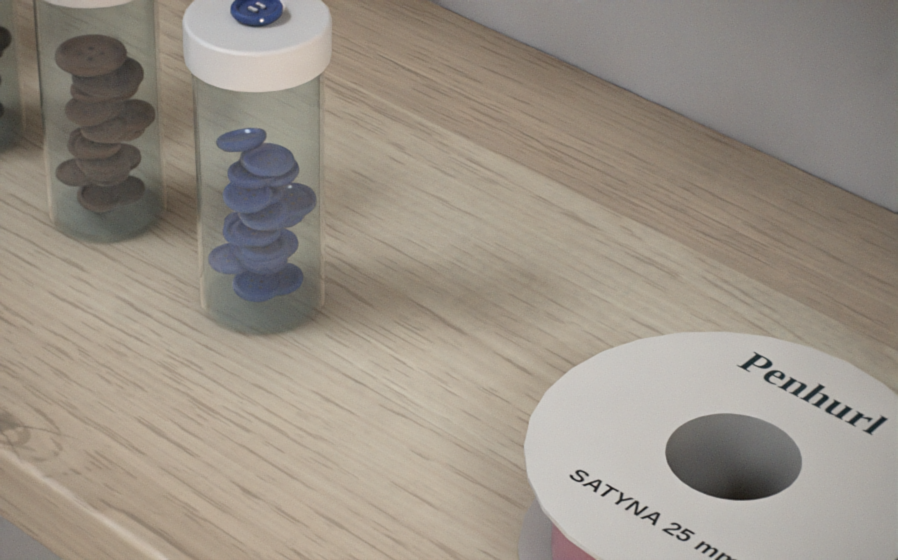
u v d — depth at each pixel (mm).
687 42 636
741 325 568
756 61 622
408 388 545
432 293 575
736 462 502
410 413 537
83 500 510
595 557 459
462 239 594
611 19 651
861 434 490
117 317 564
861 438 489
